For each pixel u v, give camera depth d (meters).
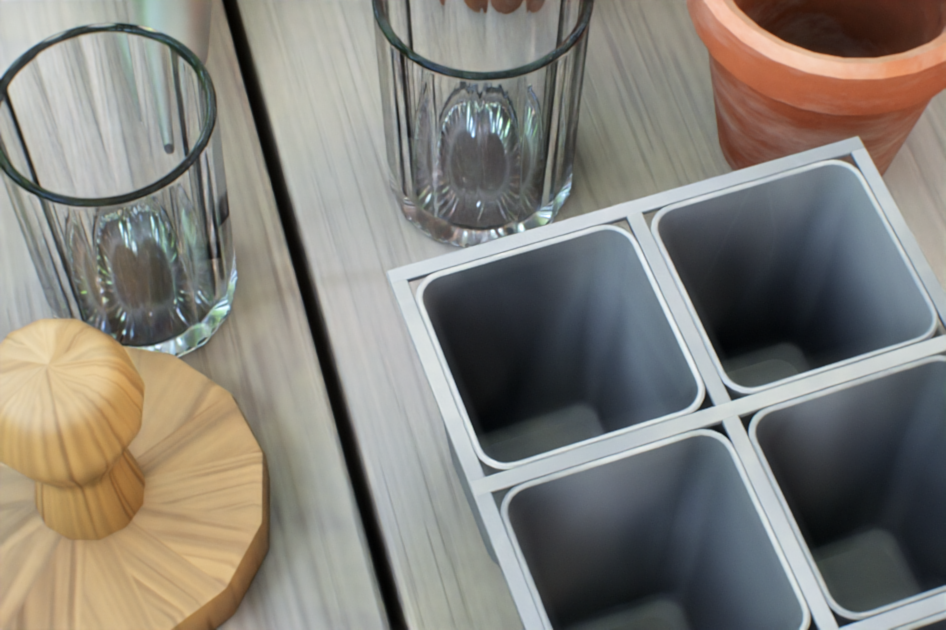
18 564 0.397
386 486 0.423
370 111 0.474
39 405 0.362
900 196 0.462
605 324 0.409
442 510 0.420
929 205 0.461
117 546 0.399
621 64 0.481
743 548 0.367
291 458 0.426
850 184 0.398
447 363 0.403
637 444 0.363
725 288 0.417
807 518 0.403
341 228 0.456
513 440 0.426
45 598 0.393
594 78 0.479
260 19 0.488
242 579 0.402
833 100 0.410
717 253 0.406
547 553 0.379
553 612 0.397
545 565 0.382
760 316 0.429
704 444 0.367
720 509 0.374
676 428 0.365
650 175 0.465
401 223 0.457
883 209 0.391
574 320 0.407
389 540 0.416
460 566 0.413
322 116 0.473
